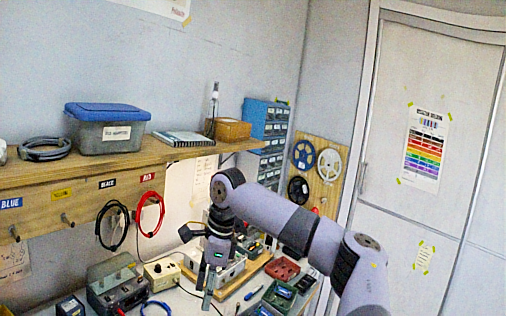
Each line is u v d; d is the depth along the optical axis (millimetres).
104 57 849
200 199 1425
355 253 451
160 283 1005
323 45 2016
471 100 1469
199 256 1159
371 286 359
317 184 2100
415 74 1676
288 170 2243
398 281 1809
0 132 612
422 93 1659
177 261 1214
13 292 700
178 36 1097
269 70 1747
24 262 716
